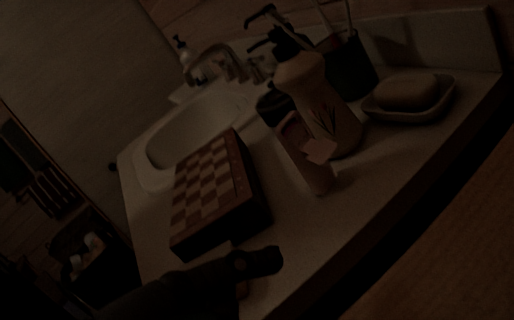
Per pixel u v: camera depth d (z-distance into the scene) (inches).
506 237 6.89
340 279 14.35
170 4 54.77
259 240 16.38
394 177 14.44
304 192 17.28
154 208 26.06
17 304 26.06
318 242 14.15
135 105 76.73
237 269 7.19
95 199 78.22
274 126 23.07
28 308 26.94
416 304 7.12
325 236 14.19
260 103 23.25
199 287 6.70
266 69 36.11
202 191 19.13
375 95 17.53
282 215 16.86
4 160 96.19
